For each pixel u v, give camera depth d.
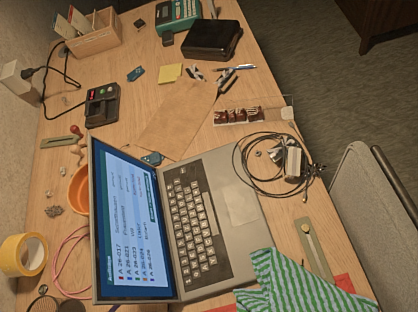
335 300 0.515
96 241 0.497
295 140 0.706
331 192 0.687
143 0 2.640
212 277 0.617
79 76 1.099
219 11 1.077
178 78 0.937
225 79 0.866
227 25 0.950
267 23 2.076
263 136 0.769
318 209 0.646
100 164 0.598
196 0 1.064
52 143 0.947
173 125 0.865
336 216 0.629
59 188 0.860
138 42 1.108
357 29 1.641
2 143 0.843
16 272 0.672
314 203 0.655
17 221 0.810
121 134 0.901
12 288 0.727
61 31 1.077
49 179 0.887
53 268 0.733
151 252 0.602
